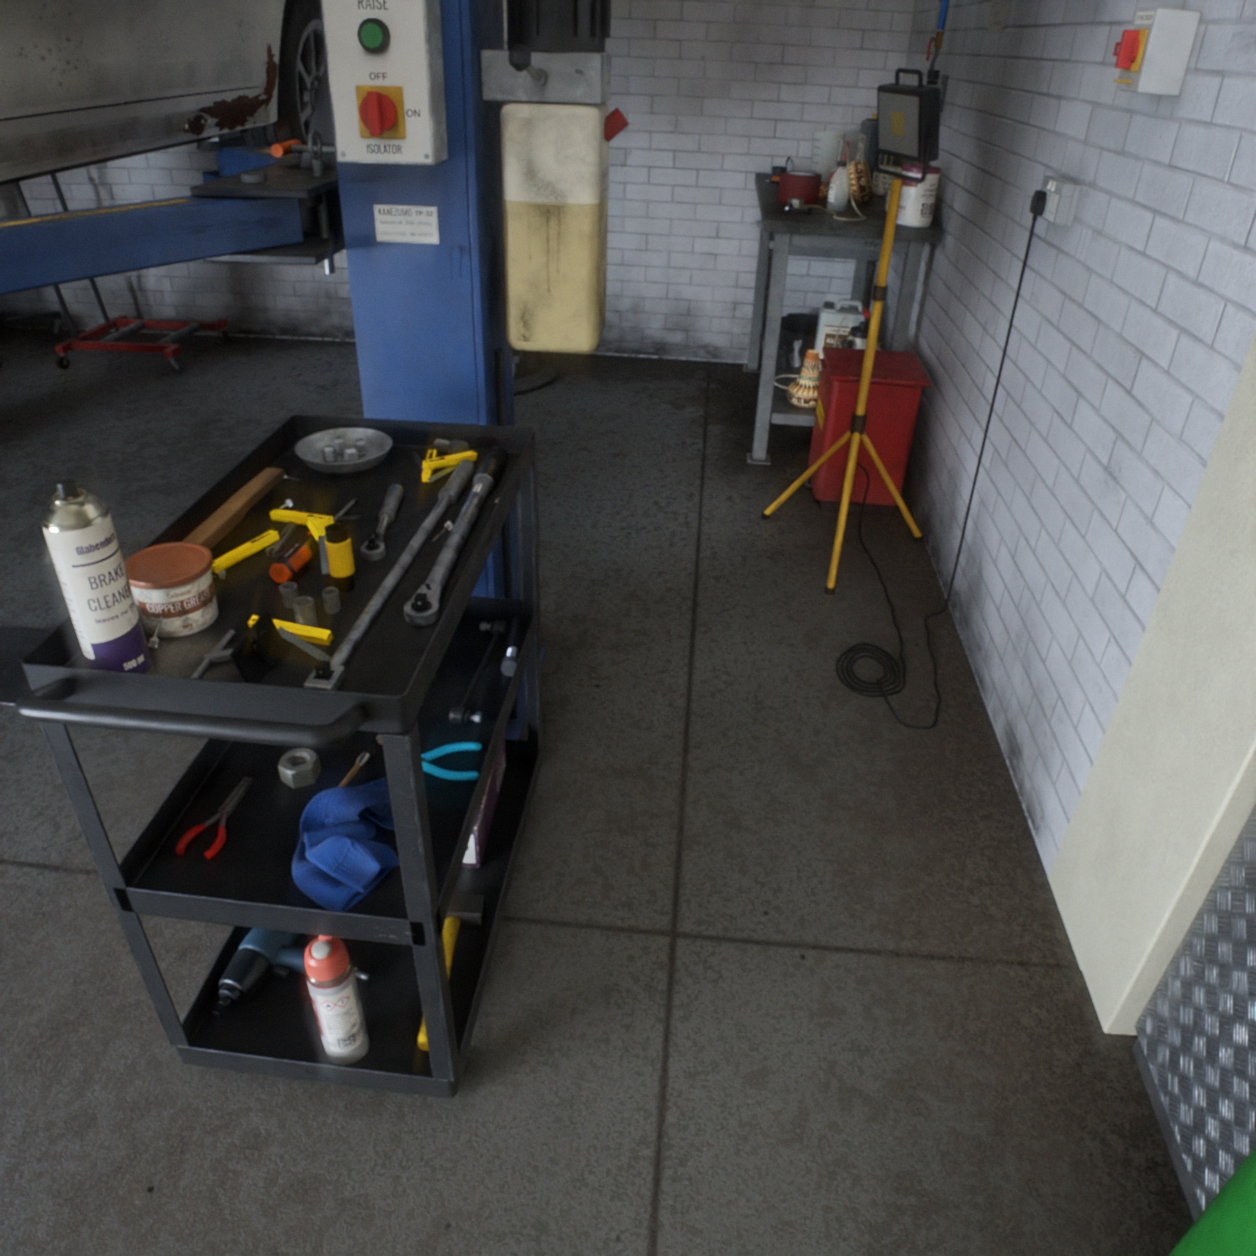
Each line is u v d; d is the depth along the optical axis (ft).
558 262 5.386
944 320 10.031
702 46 13.153
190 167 14.636
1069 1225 4.292
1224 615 4.344
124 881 3.704
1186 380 4.839
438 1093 4.305
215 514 4.134
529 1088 4.829
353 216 5.205
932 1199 4.395
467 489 4.770
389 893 3.949
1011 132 8.054
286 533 4.266
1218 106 4.620
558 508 10.666
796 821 6.565
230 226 4.844
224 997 4.564
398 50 4.491
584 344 5.631
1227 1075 4.130
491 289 5.629
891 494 9.875
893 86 7.784
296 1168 4.420
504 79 4.926
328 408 13.180
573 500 10.858
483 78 4.931
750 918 5.829
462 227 5.188
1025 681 6.899
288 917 3.709
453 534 4.179
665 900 5.930
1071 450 6.340
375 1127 4.615
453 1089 4.294
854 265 14.581
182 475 11.132
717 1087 4.868
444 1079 4.235
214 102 6.840
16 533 9.777
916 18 12.439
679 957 5.564
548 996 5.306
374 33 4.409
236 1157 4.448
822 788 6.861
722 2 12.834
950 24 10.490
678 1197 4.381
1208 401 4.607
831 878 6.127
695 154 13.935
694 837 6.404
